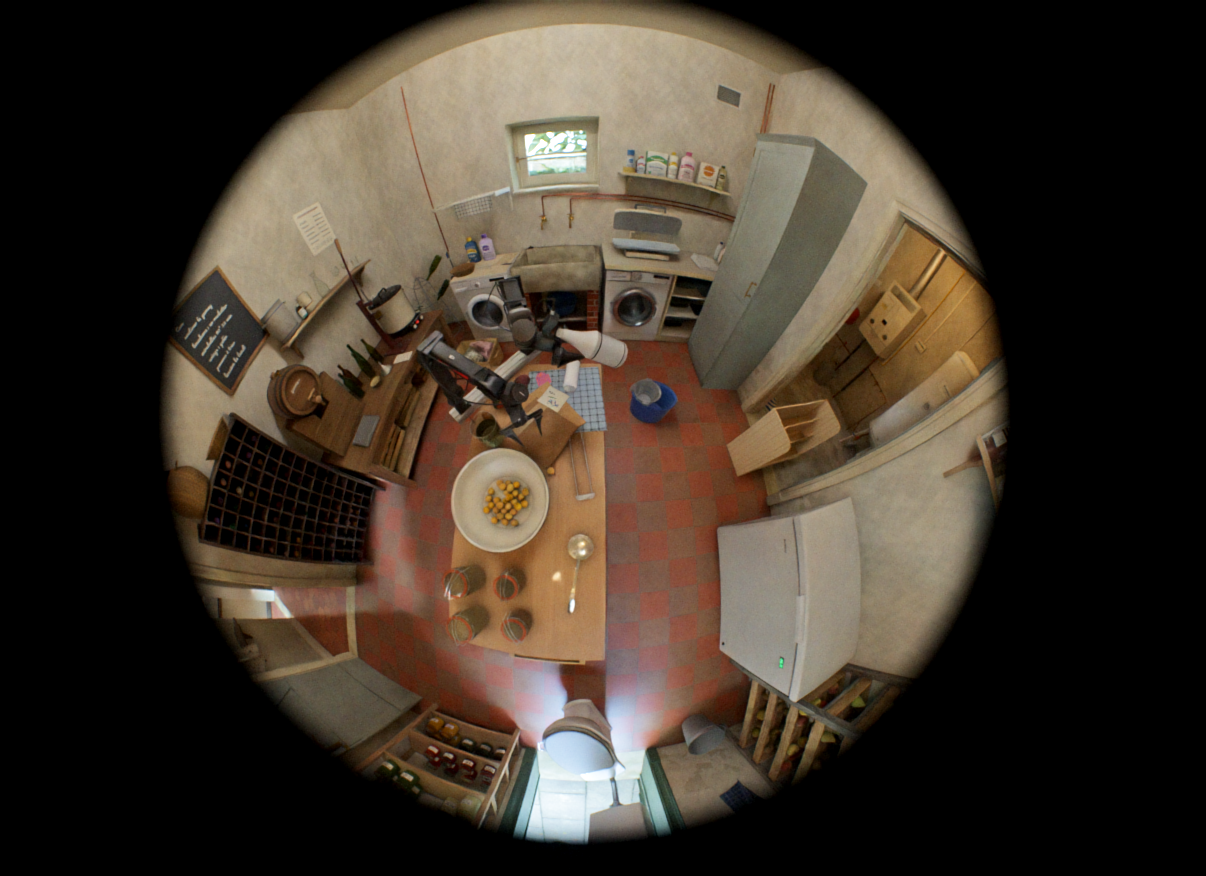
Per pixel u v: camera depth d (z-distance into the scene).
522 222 1.620
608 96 0.584
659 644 0.991
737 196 1.179
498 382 0.668
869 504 0.538
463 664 0.861
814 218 0.517
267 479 0.466
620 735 0.553
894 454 0.420
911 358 0.697
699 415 1.873
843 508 0.620
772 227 0.737
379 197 0.988
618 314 1.994
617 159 1.099
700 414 1.878
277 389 0.498
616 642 1.022
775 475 1.553
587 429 0.935
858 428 1.557
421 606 1.064
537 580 0.646
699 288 1.884
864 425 1.459
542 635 0.541
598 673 0.895
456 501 0.692
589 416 0.966
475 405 0.971
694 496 1.523
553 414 0.963
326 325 0.984
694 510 1.471
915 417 0.593
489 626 0.544
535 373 1.091
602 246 1.768
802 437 1.446
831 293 0.757
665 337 2.300
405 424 1.633
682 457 1.684
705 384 1.968
